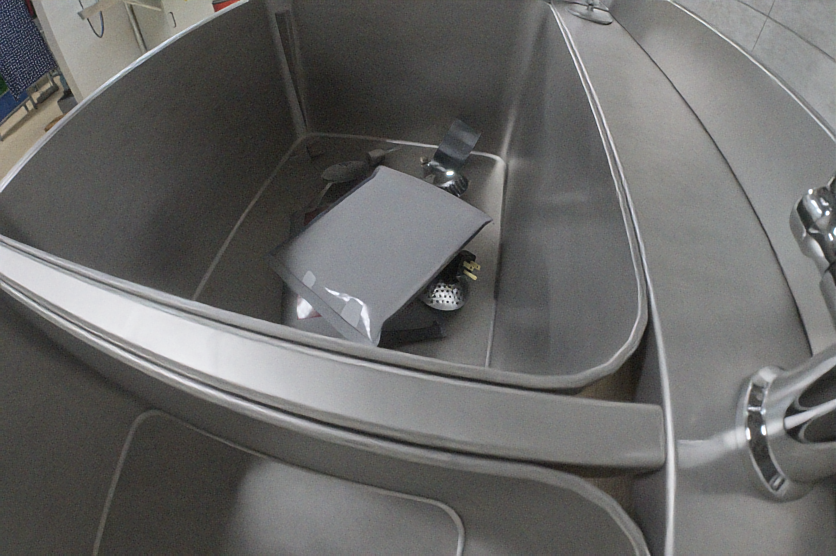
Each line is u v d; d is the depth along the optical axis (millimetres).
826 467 54
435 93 582
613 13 400
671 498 78
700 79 209
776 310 116
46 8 1135
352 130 672
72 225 239
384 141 675
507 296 403
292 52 534
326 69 570
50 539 171
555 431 91
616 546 79
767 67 137
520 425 92
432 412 93
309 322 417
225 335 103
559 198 258
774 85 130
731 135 176
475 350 429
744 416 86
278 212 553
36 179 188
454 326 448
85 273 114
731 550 64
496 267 505
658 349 108
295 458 235
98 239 276
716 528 70
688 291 121
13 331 173
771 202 140
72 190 232
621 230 146
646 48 304
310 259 426
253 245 510
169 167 364
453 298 449
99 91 237
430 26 486
